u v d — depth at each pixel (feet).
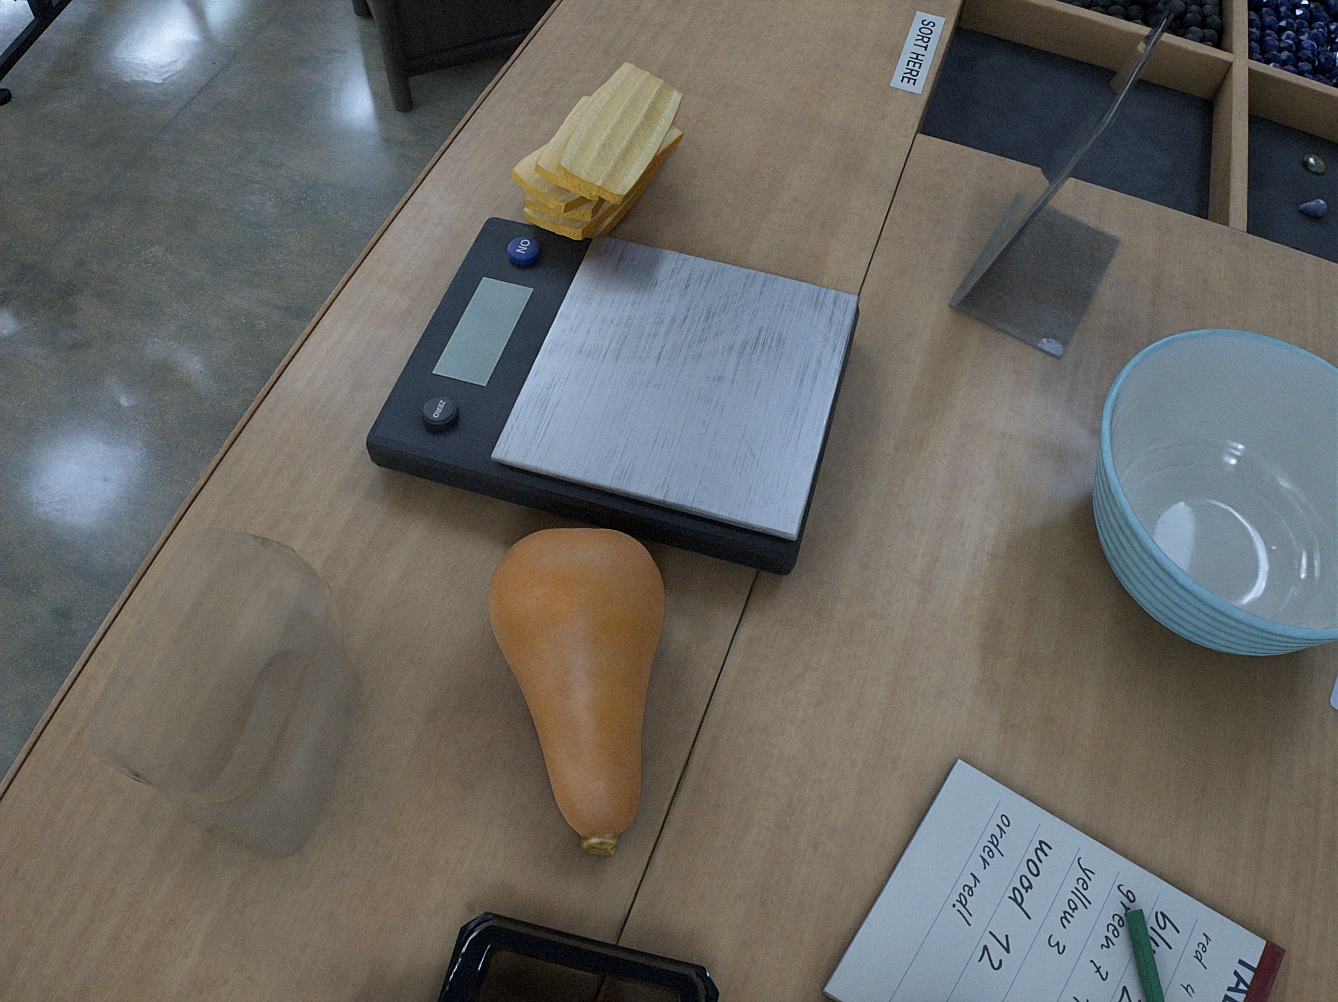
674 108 1.788
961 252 1.889
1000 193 1.980
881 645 1.471
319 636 1.195
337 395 1.666
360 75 6.712
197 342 5.469
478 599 1.486
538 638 1.263
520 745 1.375
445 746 1.369
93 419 5.180
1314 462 1.518
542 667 1.266
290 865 1.275
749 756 1.379
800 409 1.549
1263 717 1.426
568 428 1.516
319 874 1.271
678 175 1.967
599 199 1.729
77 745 1.340
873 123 2.074
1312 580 1.477
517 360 1.608
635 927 1.256
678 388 1.561
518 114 2.048
